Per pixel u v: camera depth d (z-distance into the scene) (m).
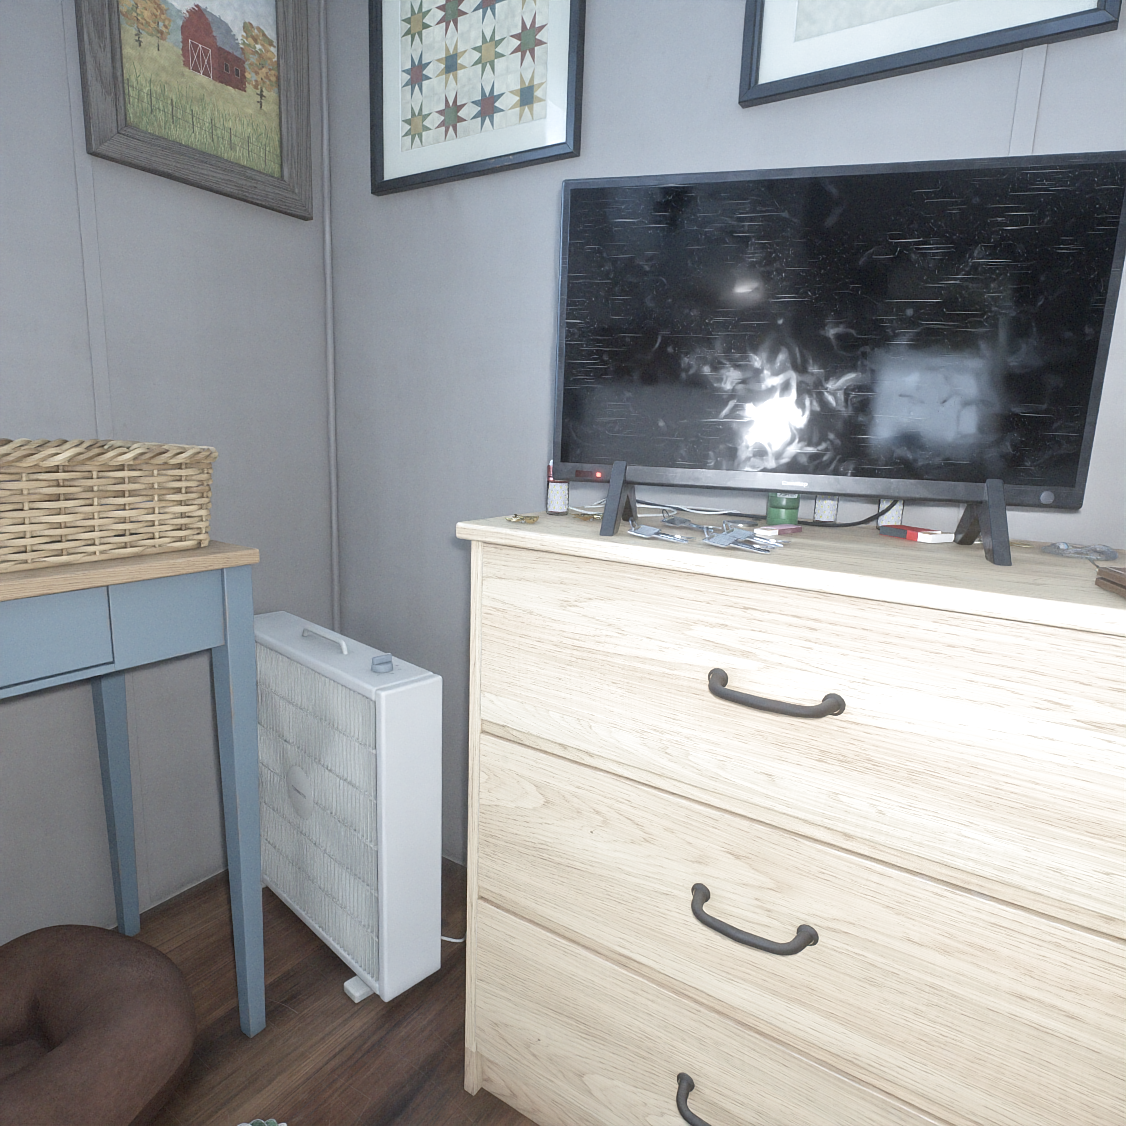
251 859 1.036
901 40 0.889
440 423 1.391
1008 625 0.571
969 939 0.619
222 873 1.470
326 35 1.408
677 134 1.063
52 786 1.188
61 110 1.075
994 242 0.703
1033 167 0.684
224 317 1.326
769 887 0.714
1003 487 0.732
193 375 1.293
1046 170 0.682
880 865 0.652
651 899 0.792
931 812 0.621
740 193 0.754
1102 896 0.561
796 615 0.662
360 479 1.534
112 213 1.150
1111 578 0.577
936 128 0.887
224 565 0.921
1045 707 0.565
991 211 0.699
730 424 0.796
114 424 1.194
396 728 1.062
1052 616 0.544
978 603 0.569
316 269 1.475
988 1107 0.629
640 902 0.801
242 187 1.295
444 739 1.504
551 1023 0.900
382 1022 1.120
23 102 1.036
